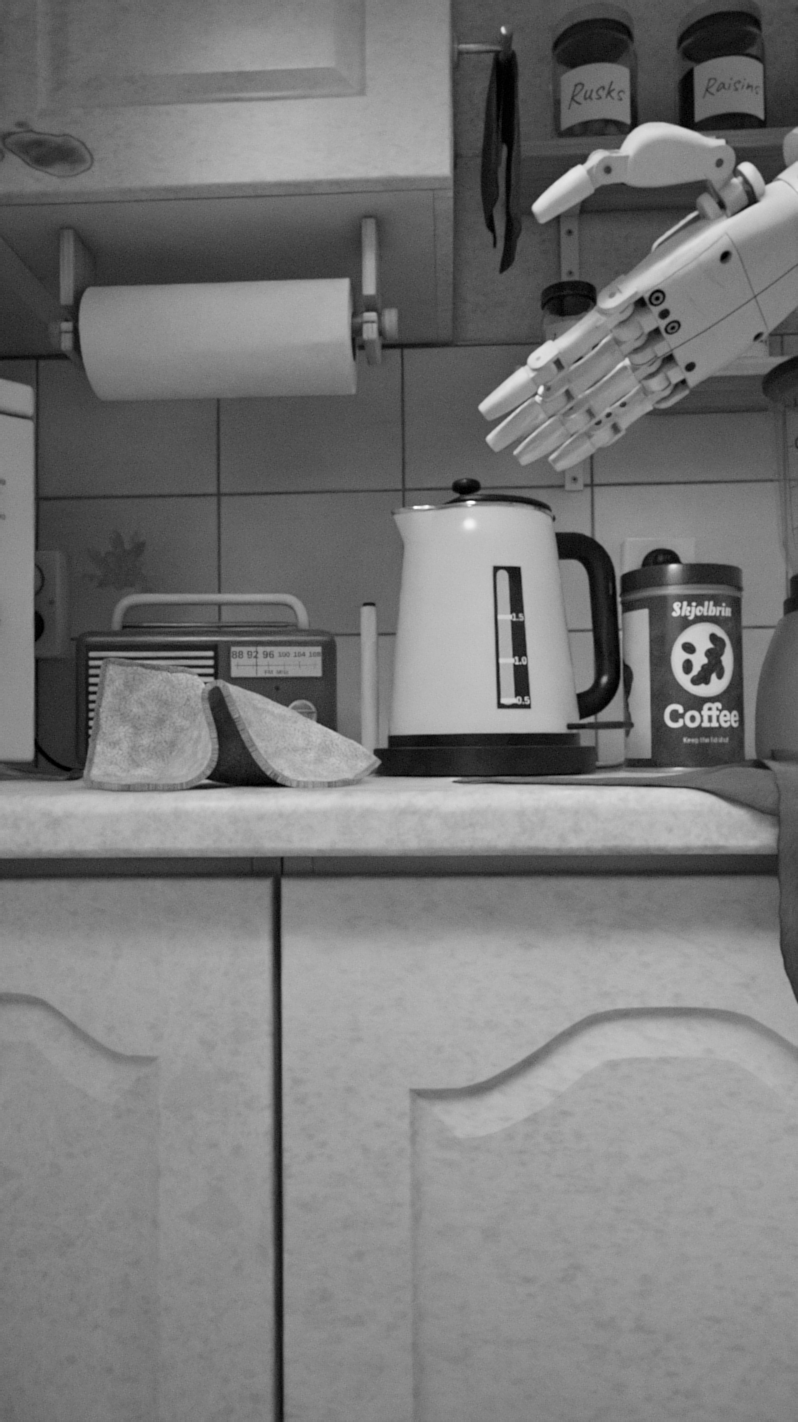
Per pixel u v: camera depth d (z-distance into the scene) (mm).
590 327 511
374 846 506
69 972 543
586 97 1046
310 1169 532
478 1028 530
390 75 818
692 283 497
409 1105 531
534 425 543
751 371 1009
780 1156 519
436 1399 528
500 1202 526
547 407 538
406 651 815
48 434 1164
